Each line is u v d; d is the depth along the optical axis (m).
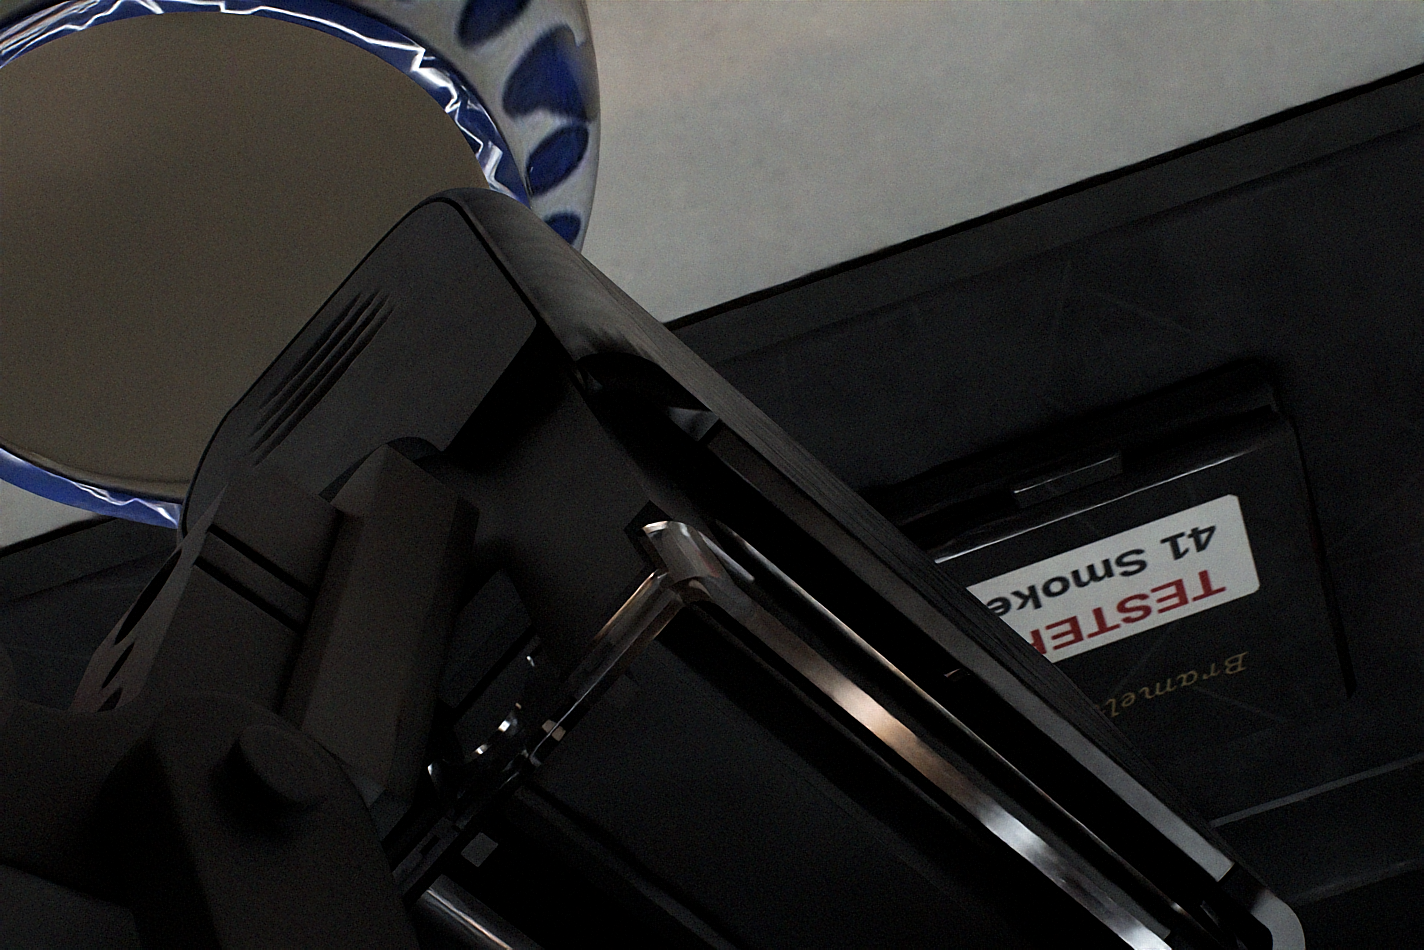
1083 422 0.420
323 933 0.134
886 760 0.199
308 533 0.172
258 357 0.330
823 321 0.402
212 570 0.163
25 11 0.259
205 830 0.134
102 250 0.336
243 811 0.137
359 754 0.150
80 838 0.137
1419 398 0.429
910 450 0.418
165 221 0.341
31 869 0.133
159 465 0.314
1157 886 0.202
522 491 0.182
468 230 0.215
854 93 0.391
